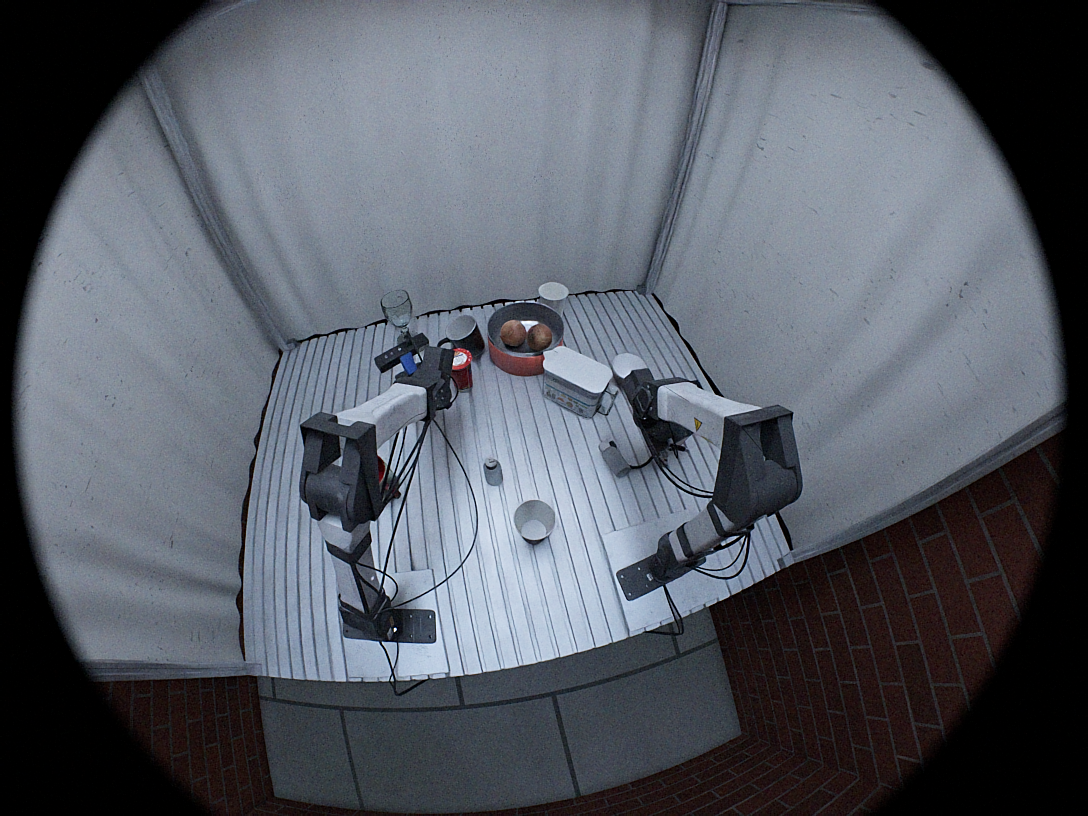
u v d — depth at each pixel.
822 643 0.606
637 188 0.854
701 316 0.943
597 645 0.567
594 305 1.119
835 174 0.386
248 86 0.357
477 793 0.764
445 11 0.379
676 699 1.005
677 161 0.791
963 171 0.168
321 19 0.310
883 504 0.420
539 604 0.613
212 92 0.323
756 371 0.769
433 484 0.748
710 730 0.906
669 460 0.804
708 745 0.865
